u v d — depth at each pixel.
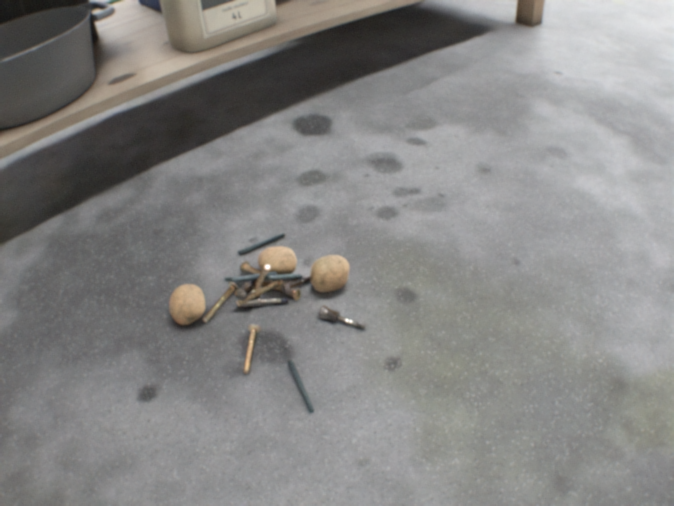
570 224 0.742
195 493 0.479
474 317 0.626
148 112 1.088
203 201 0.829
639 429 0.494
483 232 0.738
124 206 0.835
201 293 0.636
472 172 0.849
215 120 1.032
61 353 0.613
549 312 0.623
